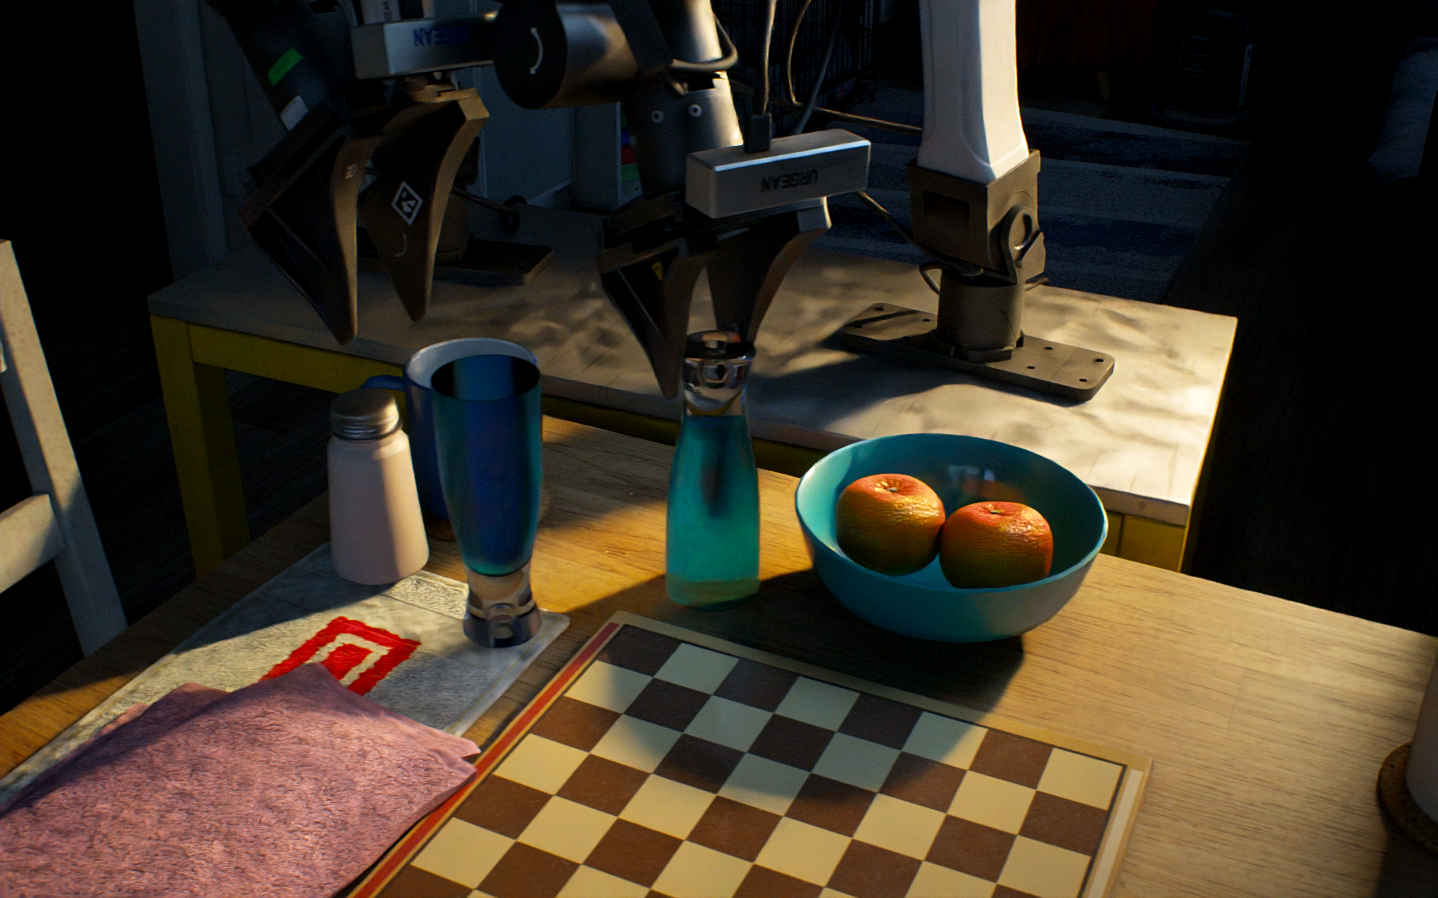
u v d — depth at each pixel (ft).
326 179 2.351
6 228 11.749
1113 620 2.745
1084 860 2.135
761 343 3.702
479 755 2.388
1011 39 3.164
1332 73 14.810
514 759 2.326
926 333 3.688
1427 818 2.229
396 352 3.676
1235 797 2.308
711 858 2.137
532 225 4.457
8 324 3.400
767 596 2.808
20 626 6.824
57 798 2.070
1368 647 2.669
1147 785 2.312
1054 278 10.800
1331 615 2.761
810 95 2.987
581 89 2.298
